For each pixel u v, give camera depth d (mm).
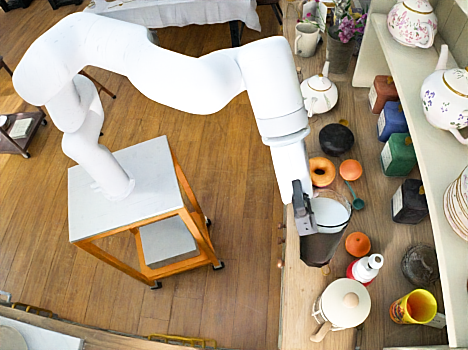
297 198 423
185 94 370
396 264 770
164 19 2057
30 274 1747
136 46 380
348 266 750
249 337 1487
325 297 583
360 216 856
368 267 660
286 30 1420
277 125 412
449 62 707
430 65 703
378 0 809
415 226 820
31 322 755
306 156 437
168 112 2385
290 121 408
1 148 2220
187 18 2049
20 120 2325
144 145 1088
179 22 2063
